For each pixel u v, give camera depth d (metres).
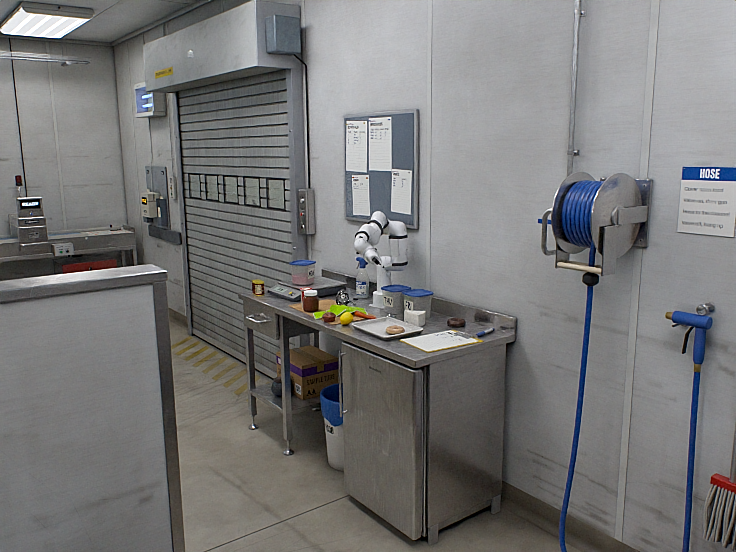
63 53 7.158
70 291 1.662
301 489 3.455
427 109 3.402
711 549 2.454
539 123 2.847
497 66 2.996
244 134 4.983
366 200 3.888
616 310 2.655
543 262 2.922
